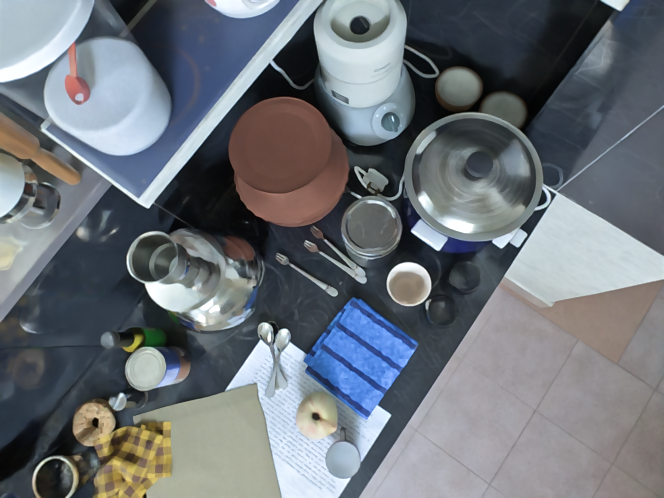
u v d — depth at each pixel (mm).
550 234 1055
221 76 478
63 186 604
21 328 647
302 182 679
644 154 639
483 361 1567
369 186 906
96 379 875
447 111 940
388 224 750
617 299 1576
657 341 1536
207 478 814
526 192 690
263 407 839
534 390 1534
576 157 742
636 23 479
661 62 499
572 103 642
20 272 582
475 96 887
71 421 861
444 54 927
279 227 913
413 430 1536
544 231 1061
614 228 861
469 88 916
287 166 690
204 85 478
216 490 810
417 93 954
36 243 589
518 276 1462
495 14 753
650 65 511
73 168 585
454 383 1559
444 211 693
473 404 1539
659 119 569
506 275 1523
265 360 858
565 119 680
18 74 299
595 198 809
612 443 1479
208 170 838
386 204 754
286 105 709
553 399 1523
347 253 891
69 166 577
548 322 1578
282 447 822
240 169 691
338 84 803
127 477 805
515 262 1367
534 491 1466
